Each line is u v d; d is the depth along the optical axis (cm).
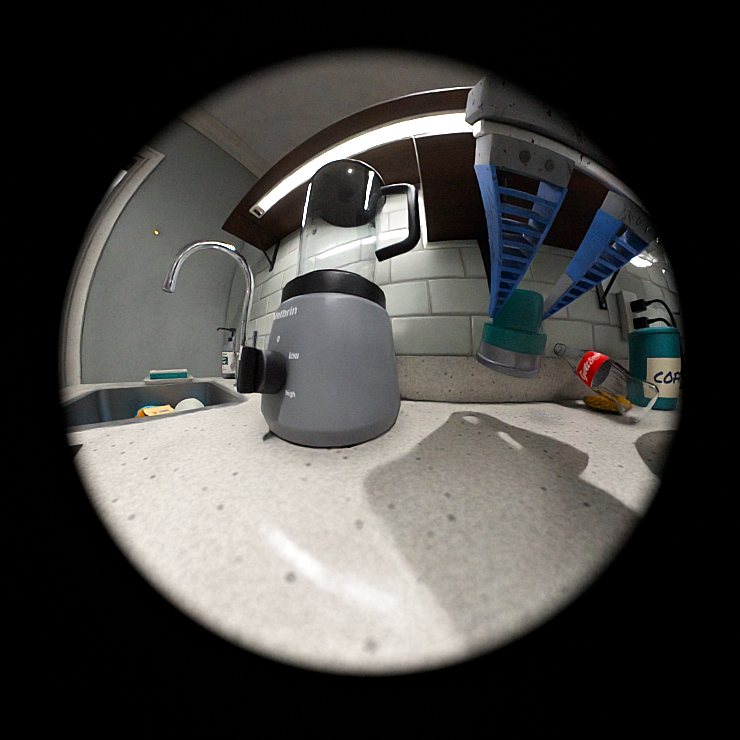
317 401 9.7
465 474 6.7
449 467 7.6
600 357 7.1
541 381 16.7
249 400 20.0
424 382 24.8
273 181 20.2
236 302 59.8
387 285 28.5
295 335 10.3
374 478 7.3
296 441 9.8
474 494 5.1
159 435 5.0
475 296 22.2
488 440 9.9
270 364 8.5
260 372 8.2
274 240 43.4
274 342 11.1
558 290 5.5
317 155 15.5
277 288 42.5
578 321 13.5
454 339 23.9
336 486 6.5
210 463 5.4
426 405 21.9
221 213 44.3
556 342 16.0
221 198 39.4
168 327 35.9
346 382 10.4
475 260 21.7
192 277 42.9
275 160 47.4
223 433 9.2
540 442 7.3
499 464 6.7
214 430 9.2
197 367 51.7
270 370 8.5
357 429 10.3
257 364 8.5
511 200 10.3
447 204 15.0
